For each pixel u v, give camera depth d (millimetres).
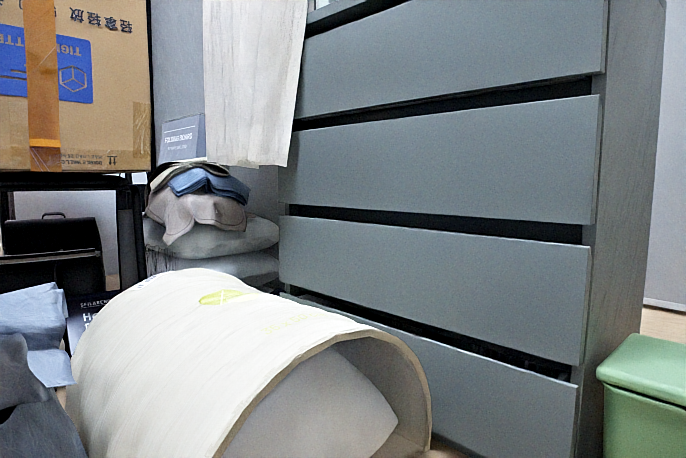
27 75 737
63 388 857
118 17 834
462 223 648
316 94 798
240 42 833
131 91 865
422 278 657
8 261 1060
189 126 1575
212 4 902
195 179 1059
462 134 587
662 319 1311
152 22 1922
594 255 497
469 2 563
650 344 575
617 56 499
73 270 1006
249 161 908
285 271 915
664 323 1274
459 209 601
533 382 542
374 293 732
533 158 520
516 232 588
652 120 692
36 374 467
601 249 518
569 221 496
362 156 726
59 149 784
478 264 586
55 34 759
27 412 450
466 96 636
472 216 587
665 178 1354
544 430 536
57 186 901
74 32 782
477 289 590
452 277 618
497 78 545
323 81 781
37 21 738
